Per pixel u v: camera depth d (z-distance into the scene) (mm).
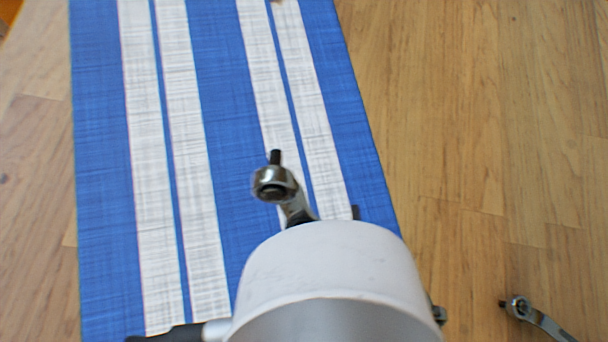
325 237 156
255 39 416
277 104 394
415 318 118
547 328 329
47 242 326
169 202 348
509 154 409
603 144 427
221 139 374
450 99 422
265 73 404
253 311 122
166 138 368
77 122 362
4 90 365
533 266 371
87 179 346
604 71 462
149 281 325
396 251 156
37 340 302
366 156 386
